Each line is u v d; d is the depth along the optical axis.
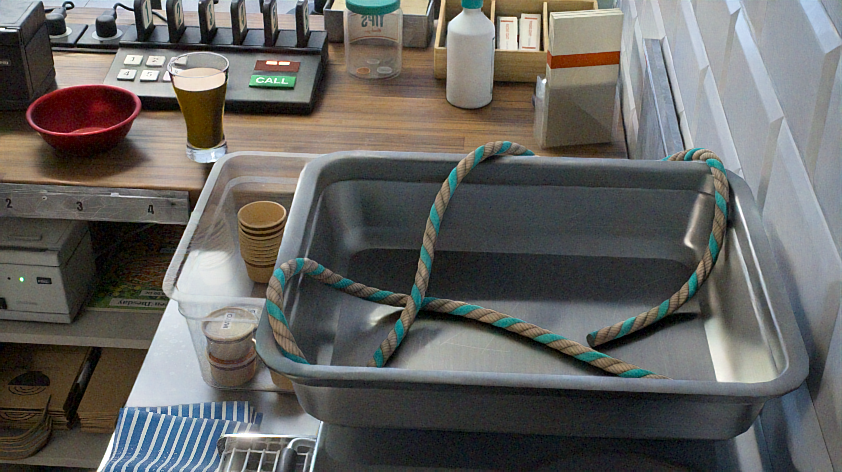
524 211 0.895
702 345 0.806
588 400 0.696
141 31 1.917
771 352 0.725
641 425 0.709
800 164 0.790
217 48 1.912
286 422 1.316
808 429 0.732
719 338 0.807
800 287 0.759
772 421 0.816
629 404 0.696
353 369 0.682
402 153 0.893
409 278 0.868
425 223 0.903
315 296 0.813
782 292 0.748
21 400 2.011
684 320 0.829
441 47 1.901
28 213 1.663
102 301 1.901
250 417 1.308
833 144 0.700
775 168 0.840
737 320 0.790
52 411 2.005
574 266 0.883
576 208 0.892
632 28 1.784
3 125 1.785
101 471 1.251
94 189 1.645
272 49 1.906
